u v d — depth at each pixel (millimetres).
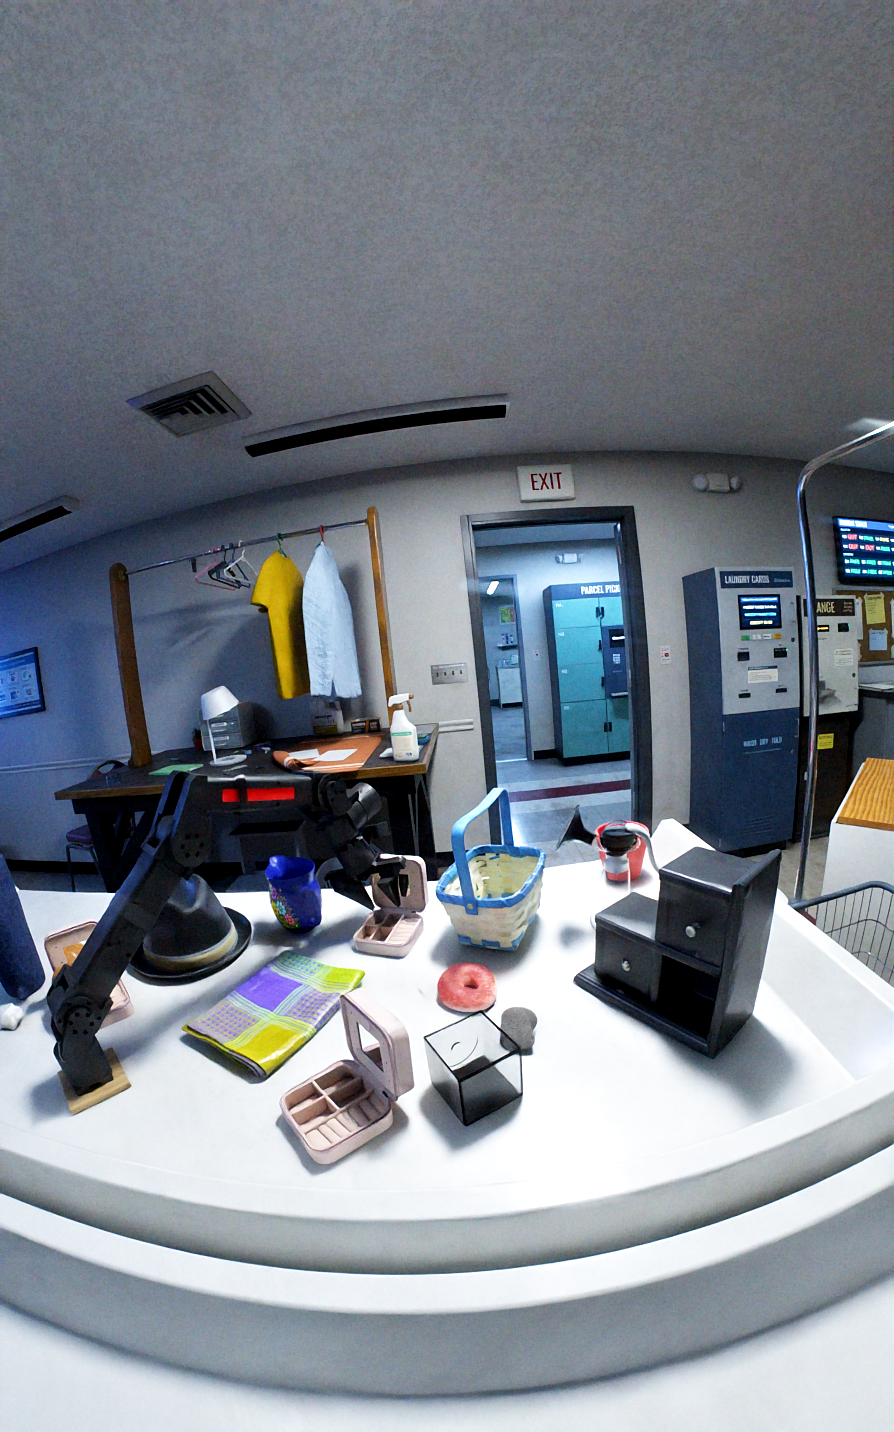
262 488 2638
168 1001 636
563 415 2084
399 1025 434
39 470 1657
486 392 1834
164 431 1703
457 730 2858
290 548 2726
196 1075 490
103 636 2862
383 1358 172
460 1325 182
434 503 2651
